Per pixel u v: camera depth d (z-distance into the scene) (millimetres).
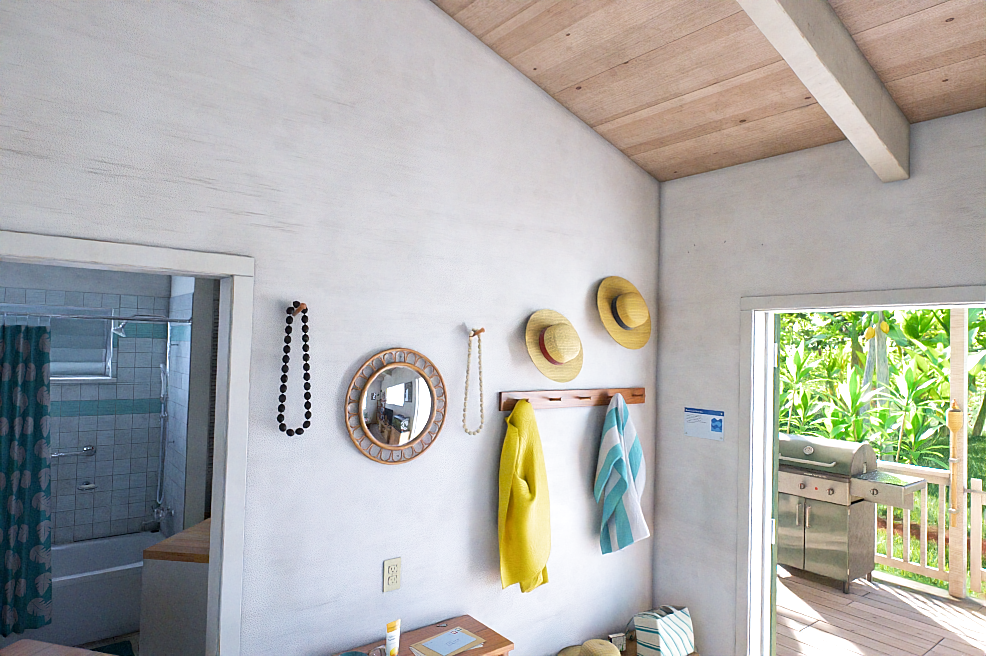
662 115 2687
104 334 4426
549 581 2741
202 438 4045
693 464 3030
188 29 1840
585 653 2637
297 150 2044
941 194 2258
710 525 2944
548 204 2750
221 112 1897
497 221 2568
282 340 2009
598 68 2498
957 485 4787
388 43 2256
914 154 2331
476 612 2490
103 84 1706
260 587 1961
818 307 2578
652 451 3199
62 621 3582
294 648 2028
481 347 2467
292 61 2035
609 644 2667
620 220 3052
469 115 2482
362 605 2180
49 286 4162
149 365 4521
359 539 2174
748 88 2383
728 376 2900
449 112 2422
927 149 2298
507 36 2452
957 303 2202
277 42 2005
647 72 2444
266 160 1980
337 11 2134
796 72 1960
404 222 2294
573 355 2622
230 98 1913
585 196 2898
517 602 2624
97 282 4332
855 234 2485
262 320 1970
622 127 2852
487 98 2539
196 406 4023
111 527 4368
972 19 1845
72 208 1660
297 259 2042
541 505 2552
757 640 2802
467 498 2465
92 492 4301
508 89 2609
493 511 2547
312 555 2068
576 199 2860
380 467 2226
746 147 2756
